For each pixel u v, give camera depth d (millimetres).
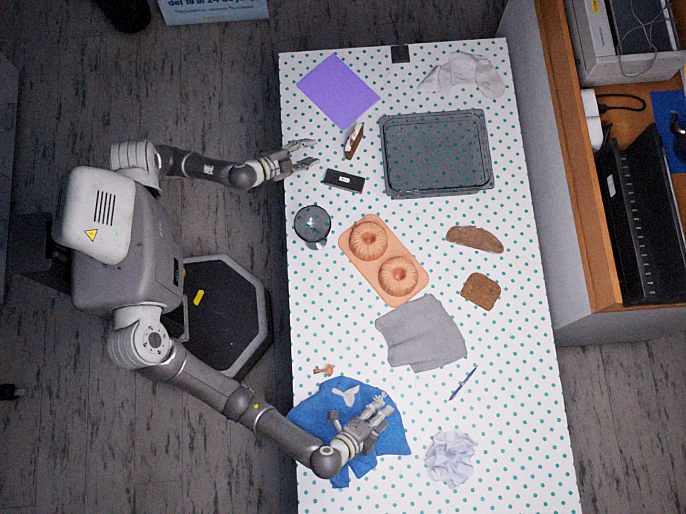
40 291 2531
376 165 1857
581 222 1610
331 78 1927
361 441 1404
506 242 1787
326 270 1772
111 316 1388
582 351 2435
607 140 1674
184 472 2335
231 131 2713
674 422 2359
